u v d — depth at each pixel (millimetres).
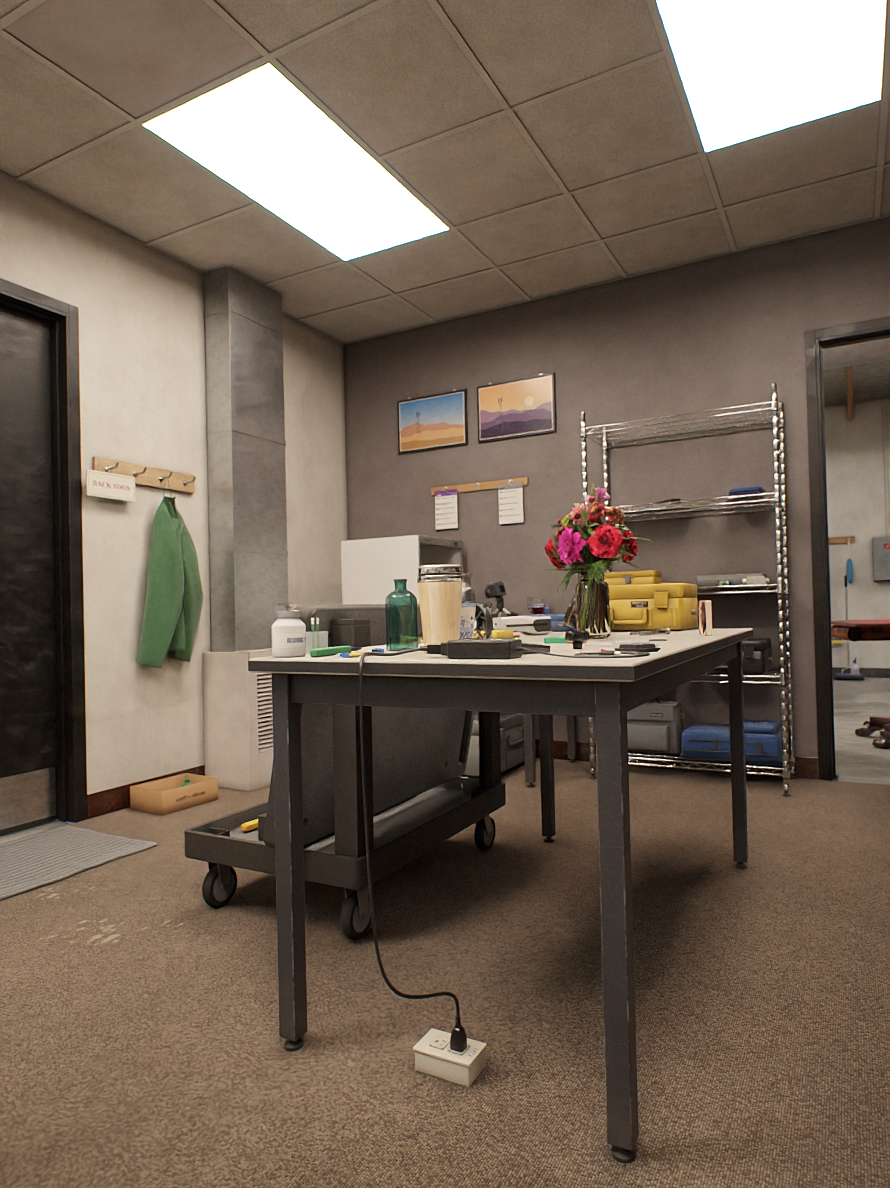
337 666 1342
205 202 3136
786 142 2824
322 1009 1585
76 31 2205
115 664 3274
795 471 3563
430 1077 1345
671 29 2243
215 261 3660
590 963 1760
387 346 4669
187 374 3679
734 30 2253
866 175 3056
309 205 3163
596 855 2520
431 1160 1143
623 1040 1126
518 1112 1246
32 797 3011
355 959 1809
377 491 4705
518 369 4246
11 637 2955
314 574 4508
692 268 3790
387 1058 1406
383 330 4617
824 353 5232
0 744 2906
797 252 3559
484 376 4348
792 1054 1387
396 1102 1279
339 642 1882
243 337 3787
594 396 4034
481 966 1758
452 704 1277
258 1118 1247
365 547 4069
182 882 2360
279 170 2908
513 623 2165
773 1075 1327
